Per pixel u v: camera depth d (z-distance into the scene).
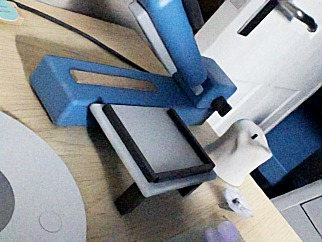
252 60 0.861
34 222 0.267
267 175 2.826
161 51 0.415
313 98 6.303
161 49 0.412
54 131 0.376
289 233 0.558
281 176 3.003
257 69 0.929
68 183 0.314
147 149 0.375
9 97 0.367
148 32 0.375
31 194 0.282
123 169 0.406
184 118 0.539
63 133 0.382
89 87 0.389
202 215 0.443
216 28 0.677
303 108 5.536
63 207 0.293
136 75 0.484
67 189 0.309
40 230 0.266
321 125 5.530
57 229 0.275
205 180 0.412
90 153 0.388
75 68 0.397
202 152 0.432
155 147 0.387
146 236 0.357
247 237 0.474
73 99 0.358
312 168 2.988
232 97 0.995
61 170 0.320
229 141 0.521
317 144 4.546
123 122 0.380
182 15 0.362
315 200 0.855
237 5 0.653
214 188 0.506
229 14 0.662
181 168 0.392
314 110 6.012
